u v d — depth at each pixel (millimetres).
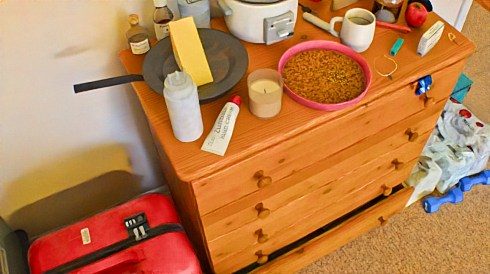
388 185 1538
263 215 1072
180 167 850
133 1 1064
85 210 1617
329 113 932
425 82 1040
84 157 1401
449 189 1821
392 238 1725
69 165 1394
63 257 1029
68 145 1325
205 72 951
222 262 1281
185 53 935
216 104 955
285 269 1484
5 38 960
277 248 1430
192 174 842
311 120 919
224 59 1005
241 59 984
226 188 959
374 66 1020
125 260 994
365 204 1699
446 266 1629
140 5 1082
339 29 1117
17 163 1273
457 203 1813
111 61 1171
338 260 1677
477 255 1648
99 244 1053
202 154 869
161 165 1517
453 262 1638
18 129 1181
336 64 1019
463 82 1940
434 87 1123
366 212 1533
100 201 1619
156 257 1029
